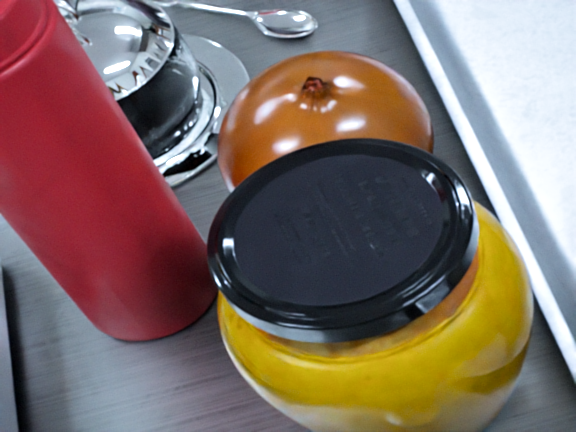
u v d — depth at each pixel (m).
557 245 0.478
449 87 0.511
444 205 0.370
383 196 0.378
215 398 0.476
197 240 0.489
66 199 0.426
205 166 0.548
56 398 0.493
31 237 0.447
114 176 0.431
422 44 0.530
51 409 0.490
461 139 0.494
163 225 0.462
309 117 0.458
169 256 0.470
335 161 0.391
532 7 0.562
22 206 0.428
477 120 0.514
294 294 0.363
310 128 0.458
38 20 0.389
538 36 0.550
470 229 0.363
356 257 0.366
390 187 0.379
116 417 0.481
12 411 0.481
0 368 0.487
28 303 0.527
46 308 0.523
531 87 0.533
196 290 0.491
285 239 0.377
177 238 0.472
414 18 0.541
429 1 0.577
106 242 0.447
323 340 0.360
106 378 0.493
